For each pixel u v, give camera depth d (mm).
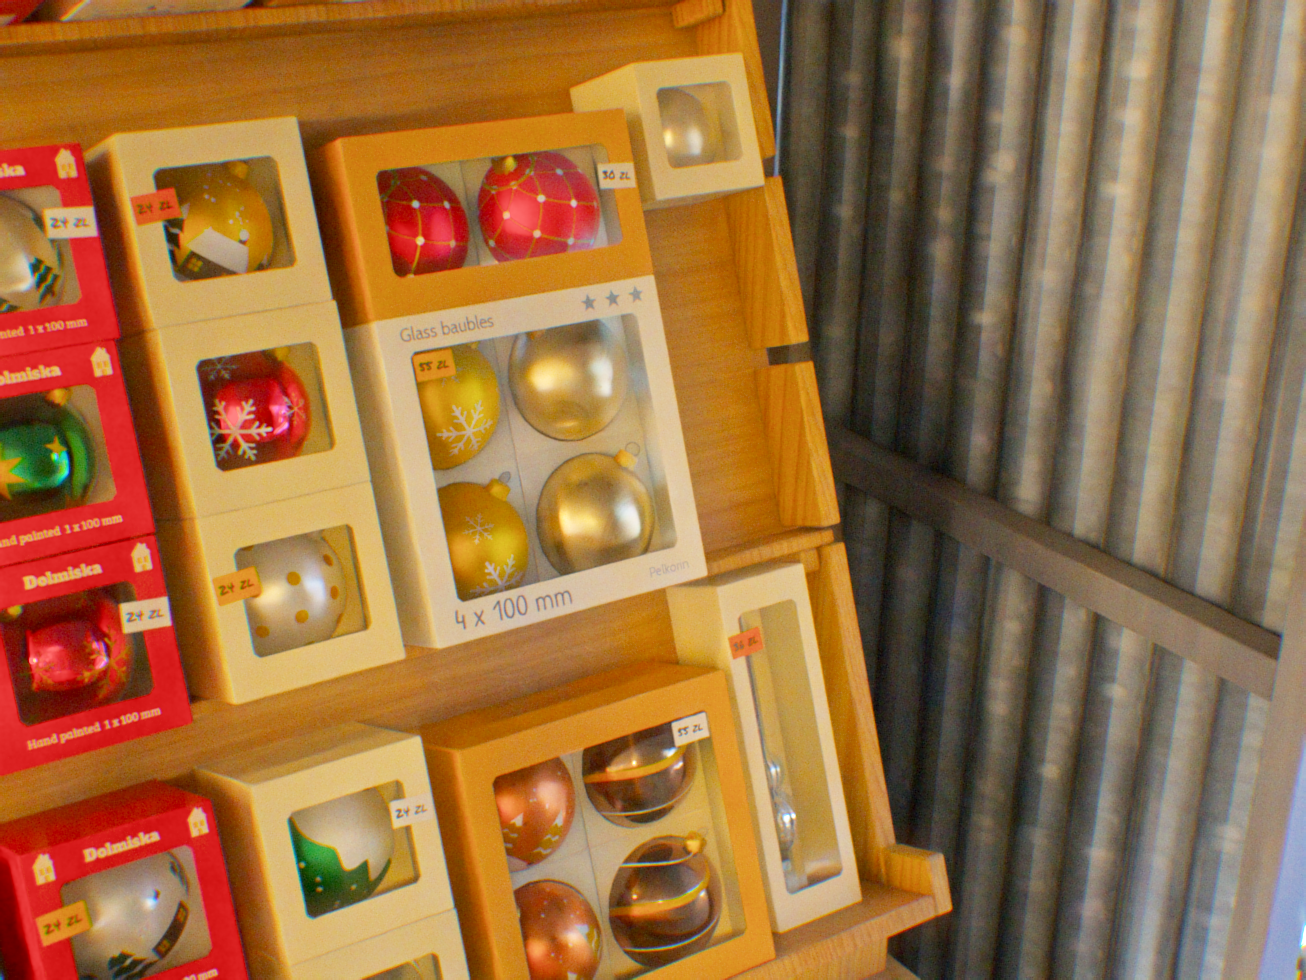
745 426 1547
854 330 2051
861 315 2011
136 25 1228
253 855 1224
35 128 1242
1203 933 1785
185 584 1227
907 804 2145
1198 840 1758
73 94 1255
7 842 1164
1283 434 1584
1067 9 1688
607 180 1344
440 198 1291
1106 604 1736
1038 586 1877
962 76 1830
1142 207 1676
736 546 1523
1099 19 1673
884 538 2081
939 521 1909
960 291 1877
